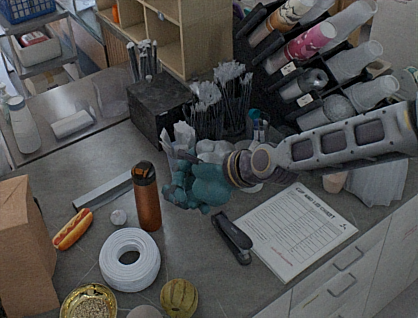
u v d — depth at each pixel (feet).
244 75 5.213
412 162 4.735
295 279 3.750
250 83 5.101
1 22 9.649
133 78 6.822
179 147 4.888
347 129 2.328
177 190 3.331
